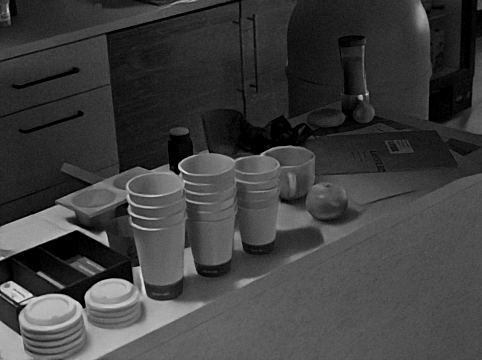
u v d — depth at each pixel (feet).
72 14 11.068
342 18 9.655
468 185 6.529
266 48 12.382
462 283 6.814
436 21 16.021
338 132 7.266
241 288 5.263
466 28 15.557
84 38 10.539
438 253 6.498
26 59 10.063
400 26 9.688
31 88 10.196
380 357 6.358
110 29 10.675
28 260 5.431
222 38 11.836
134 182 5.087
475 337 7.148
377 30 9.614
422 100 10.173
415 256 6.320
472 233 6.727
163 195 4.877
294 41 10.069
